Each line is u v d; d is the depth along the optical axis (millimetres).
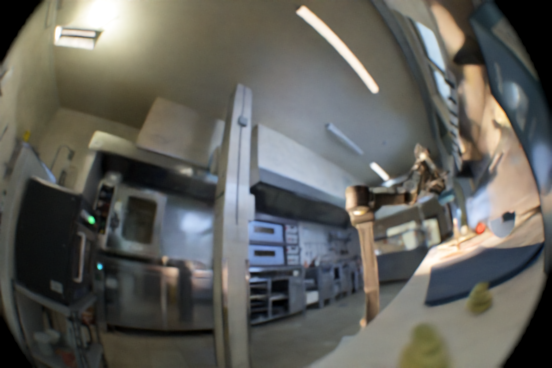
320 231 4826
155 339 1256
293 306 2495
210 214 3065
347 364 62
